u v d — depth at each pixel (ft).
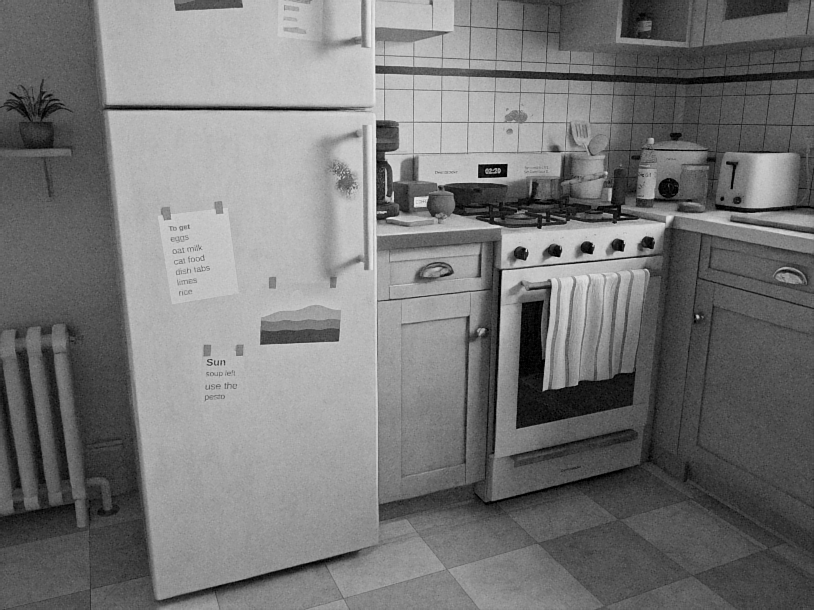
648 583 6.074
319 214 5.408
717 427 7.092
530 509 7.234
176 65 4.742
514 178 8.406
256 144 5.087
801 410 6.190
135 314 5.013
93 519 6.996
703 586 6.033
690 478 7.754
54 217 6.640
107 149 4.714
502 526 6.929
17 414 6.364
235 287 5.266
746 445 6.780
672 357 7.537
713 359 7.054
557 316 6.531
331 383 5.791
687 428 7.437
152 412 5.229
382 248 5.907
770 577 6.150
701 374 7.185
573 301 6.591
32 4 6.165
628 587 6.022
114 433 7.352
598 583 6.074
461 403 6.777
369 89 5.340
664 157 8.205
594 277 6.632
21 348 6.400
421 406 6.594
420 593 5.939
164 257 5.001
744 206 7.384
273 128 5.110
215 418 5.445
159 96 4.743
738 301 6.671
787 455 6.367
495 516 7.104
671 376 7.579
